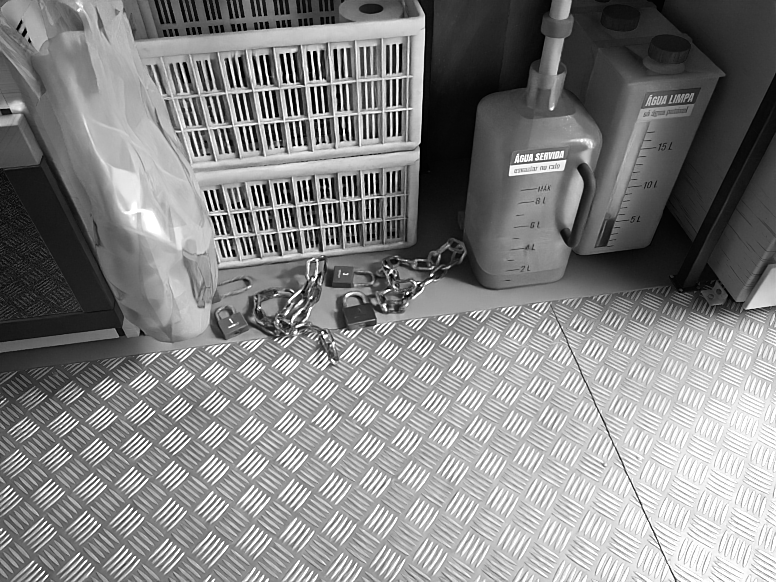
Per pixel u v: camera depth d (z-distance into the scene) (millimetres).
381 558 923
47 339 1138
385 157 1177
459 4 1304
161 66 985
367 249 1345
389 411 1094
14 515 969
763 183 1105
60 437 1060
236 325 1202
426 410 1095
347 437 1058
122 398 1113
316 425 1075
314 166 1165
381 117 1123
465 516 966
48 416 1088
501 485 1000
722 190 1118
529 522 959
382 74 1055
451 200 1485
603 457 1033
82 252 964
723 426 1071
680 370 1151
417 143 1171
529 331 1214
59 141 905
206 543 938
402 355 1176
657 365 1159
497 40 1377
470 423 1076
